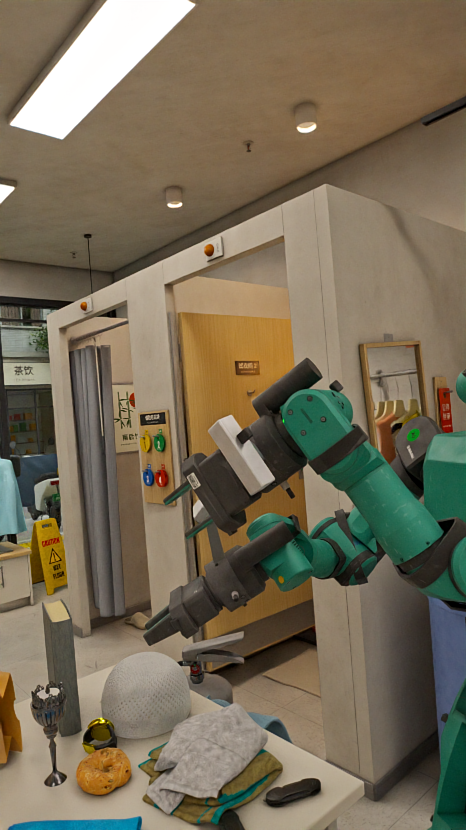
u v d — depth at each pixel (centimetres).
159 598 291.6
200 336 280.7
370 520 66.8
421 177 311.3
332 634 203.4
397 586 208.6
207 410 280.8
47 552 478.3
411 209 317.2
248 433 60.6
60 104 261.4
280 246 396.1
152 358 283.7
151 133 302.9
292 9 216.0
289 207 207.8
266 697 270.5
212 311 314.3
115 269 566.1
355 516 113.1
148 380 287.7
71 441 368.9
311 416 66.0
